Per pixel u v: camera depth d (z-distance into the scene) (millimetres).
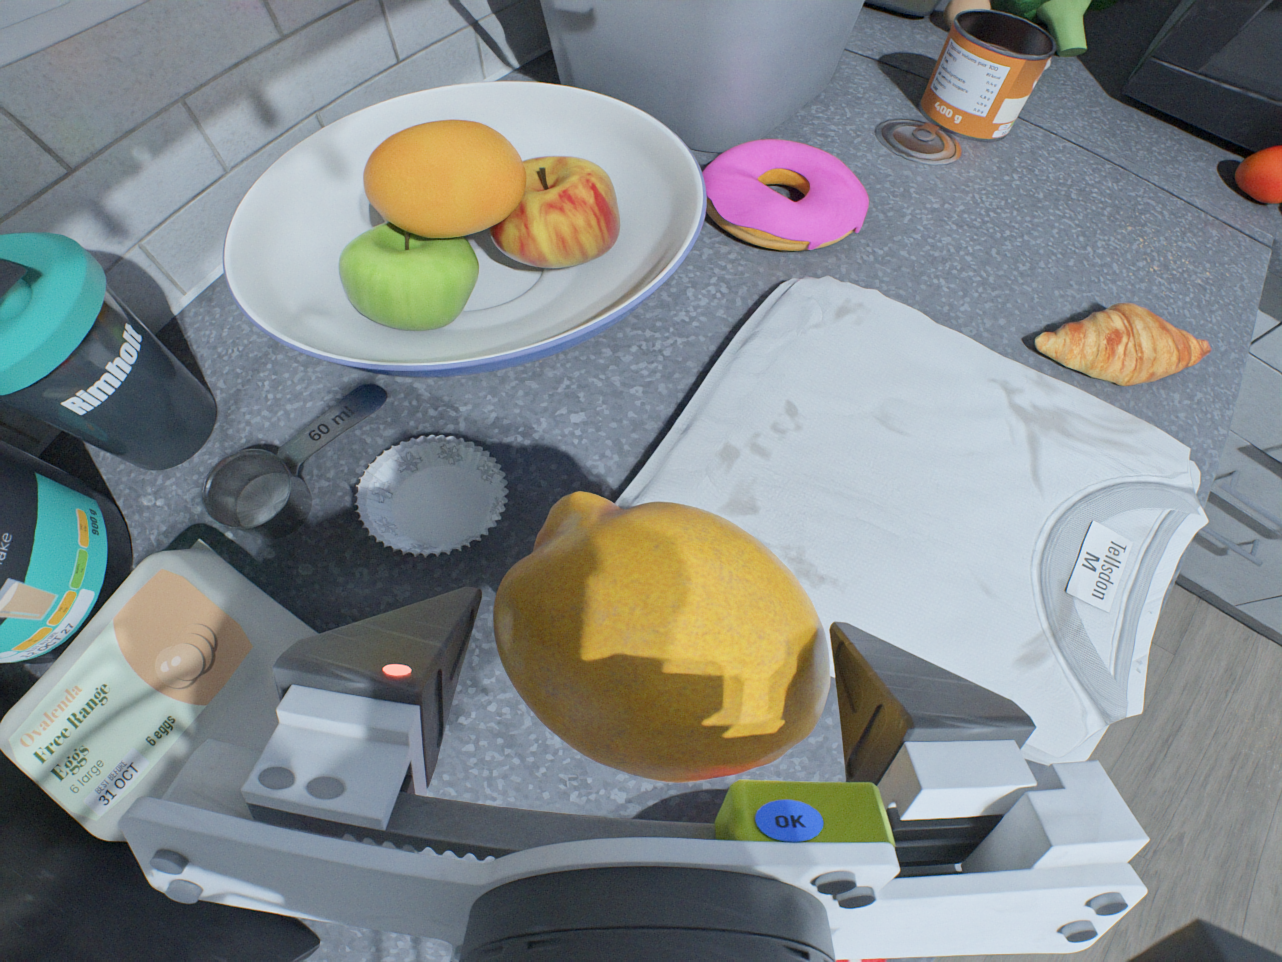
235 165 394
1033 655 333
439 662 135
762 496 365
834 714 349
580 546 174
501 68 530
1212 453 411
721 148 487
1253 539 929
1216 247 488
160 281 409
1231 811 1099
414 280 355
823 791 105
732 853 90
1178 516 365
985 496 367
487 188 327
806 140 505
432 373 336
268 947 264
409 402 412
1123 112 556
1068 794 110
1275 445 749
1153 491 371
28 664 341
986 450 376
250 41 330
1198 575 1110
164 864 92
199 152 362
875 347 399
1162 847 1075
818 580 348
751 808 100
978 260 463
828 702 351
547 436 405
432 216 331
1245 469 822
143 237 372
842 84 540
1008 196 491
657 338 430
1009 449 376
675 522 179
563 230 373
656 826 109
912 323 411
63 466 391
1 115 262
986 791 113
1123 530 362
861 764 143
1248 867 1061
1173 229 492
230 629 282
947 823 118
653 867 88
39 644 306
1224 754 1143
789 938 80
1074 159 518
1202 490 400
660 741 161
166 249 395
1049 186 500
